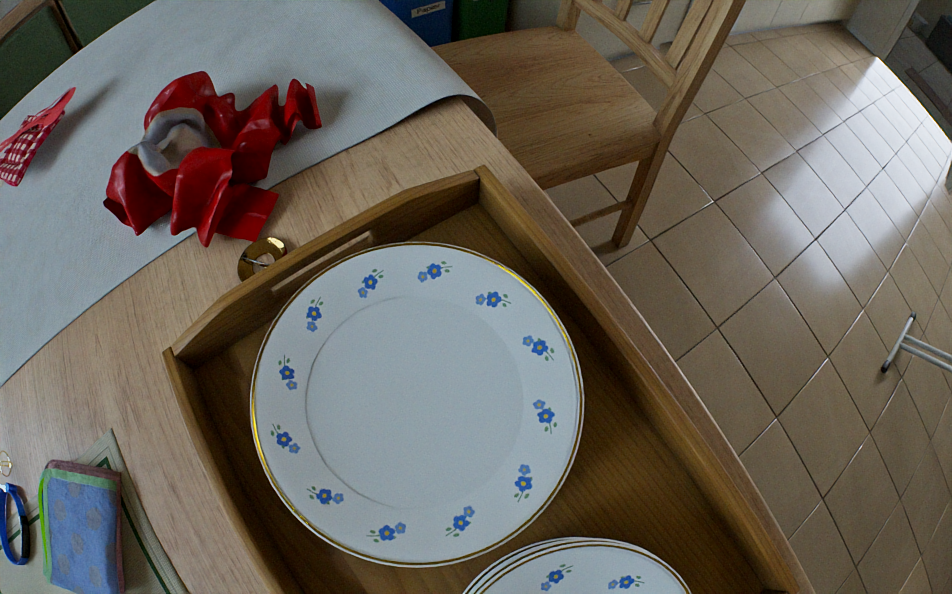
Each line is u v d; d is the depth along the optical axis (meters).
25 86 0.681
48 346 0.312
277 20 0.503
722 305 1.203
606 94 0.870
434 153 0.406
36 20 0.564
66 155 0.412
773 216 1.347
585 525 0.281
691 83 0.707
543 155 0.790
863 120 1.694
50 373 0.301
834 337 1.180
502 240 0.362
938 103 2.083
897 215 1.435
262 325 0.326
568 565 0.225
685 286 1.221
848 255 1.313
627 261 1.241
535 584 0.223
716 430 0.317
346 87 0.436
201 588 0.250
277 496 0.278
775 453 1.037
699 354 1.143
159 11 0.543
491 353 0.282
